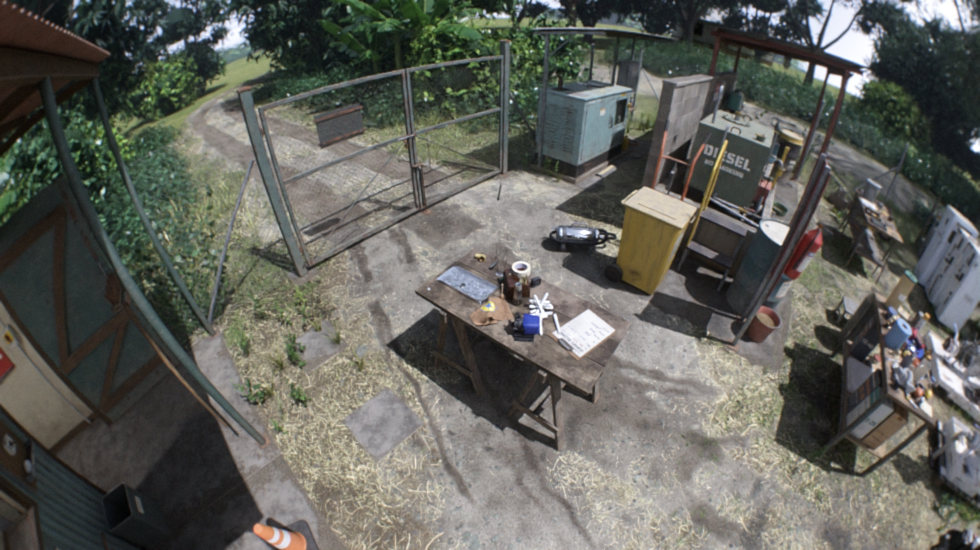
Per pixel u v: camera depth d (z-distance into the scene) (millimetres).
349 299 3279
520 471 2093
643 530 1749
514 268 2151
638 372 2665
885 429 1484
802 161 5899
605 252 3876
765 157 2980
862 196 3951
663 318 3104
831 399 2272
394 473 2057
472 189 4996
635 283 3345
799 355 2683
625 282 3485
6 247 878
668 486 1951
